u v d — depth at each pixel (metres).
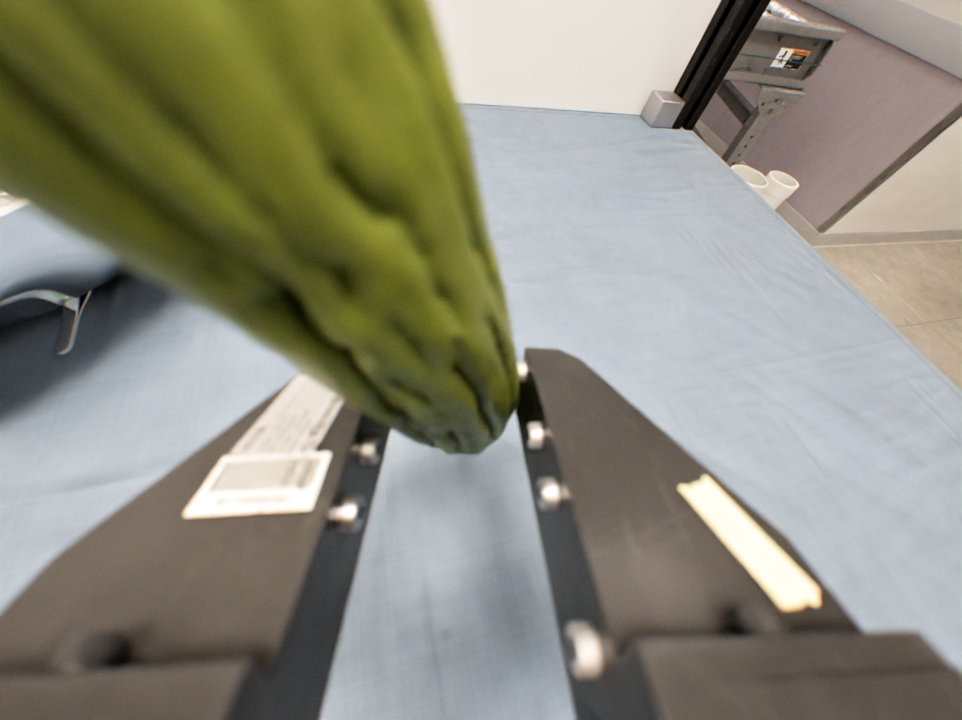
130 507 0.053
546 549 0.072
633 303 0.313
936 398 0.311
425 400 0.052
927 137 1.533
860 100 1.728
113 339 0.218
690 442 0.246
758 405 0.274
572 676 0.055
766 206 0.454
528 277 0.309
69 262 0.173
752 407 0.272
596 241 0.354
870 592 0.211
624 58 0.473
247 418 0.070
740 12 0.427
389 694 0.153
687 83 0.509
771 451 0.253
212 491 0.055
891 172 1.654
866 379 0.310
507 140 0.436
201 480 0.057
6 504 0.167
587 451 0.068
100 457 0.183
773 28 1.351
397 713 0.150
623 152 0.470
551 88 0.482
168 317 0.232
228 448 0.063
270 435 0.066
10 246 0.148
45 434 0.185
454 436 0.078
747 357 0.300
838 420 0.279
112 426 0.192
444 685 0.158
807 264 0.395
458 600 0.175
